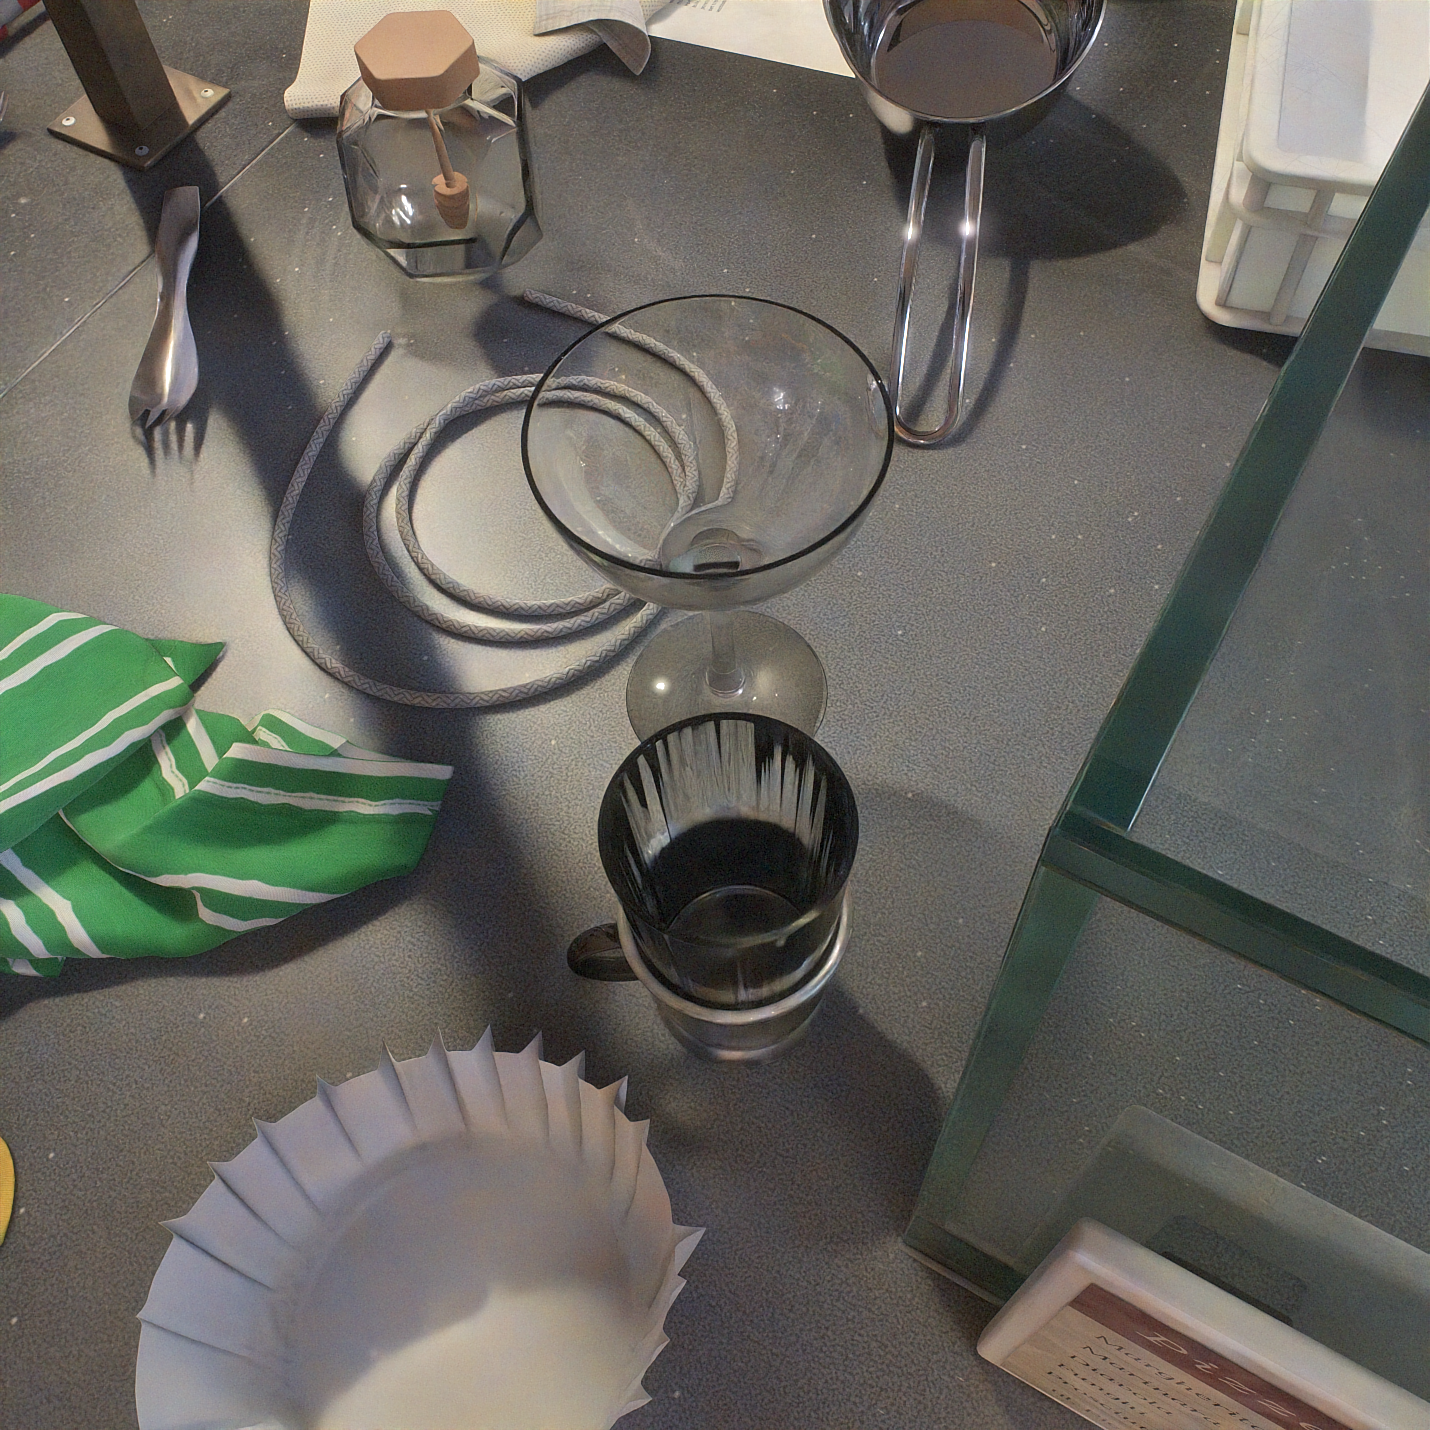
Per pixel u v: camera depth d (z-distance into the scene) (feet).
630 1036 1.601
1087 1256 0.940
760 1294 1.456
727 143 2.381
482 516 1.996
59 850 1.725
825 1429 1.390
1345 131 2.264
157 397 2.130
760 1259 1.473
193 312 2.234
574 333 2.171
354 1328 1.456
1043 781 1.741
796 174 2.333
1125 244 2.213
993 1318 1.336
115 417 2.127
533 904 1.690
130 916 1.655
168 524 2.016
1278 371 2.064
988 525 1.946
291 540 1.990
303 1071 1.599
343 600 1.933
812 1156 1.524
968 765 1.757
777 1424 1.394
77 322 2.238
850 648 1.854
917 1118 1.539
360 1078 1.365
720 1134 1.541
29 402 2.151
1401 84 2.316
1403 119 2.272
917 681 1.823
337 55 2.540
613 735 1.804
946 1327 1.432
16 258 2.319
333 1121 1.401
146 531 2.011
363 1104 1.403
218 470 2.063
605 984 1.634
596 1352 1.434
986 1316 1.435
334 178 2.383
